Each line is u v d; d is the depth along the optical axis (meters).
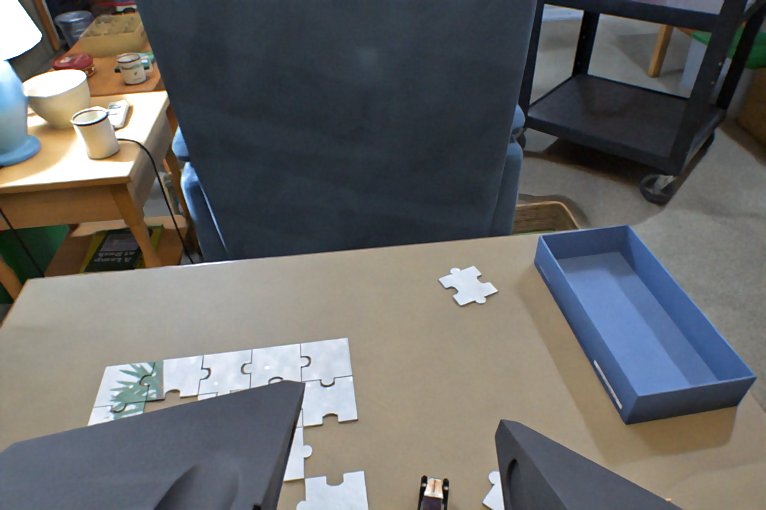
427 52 0.966
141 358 0.619
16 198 1.241
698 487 0.475
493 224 1.388
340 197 1.223
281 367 0.597
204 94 0.989
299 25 0.905
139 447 0.070
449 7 0.907
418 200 1.256
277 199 1.210
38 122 1.437
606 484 0.088
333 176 1.171
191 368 0.601
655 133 2.034
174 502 0.062
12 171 1.237
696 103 1.731
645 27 3.549
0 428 0.553
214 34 0.903
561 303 0.642
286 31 0.911
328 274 0.717
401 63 0.978
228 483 0.068
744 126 2.422
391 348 0.615
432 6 0.903
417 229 1.335
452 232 1.360
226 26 0.895
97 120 1.206
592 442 0.514
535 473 0.090
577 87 2.384
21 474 0.058
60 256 1.654
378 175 1.182
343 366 0.594
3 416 0.564
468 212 1.308
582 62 2.473
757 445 0.502
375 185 1.204
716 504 0.462
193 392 0.576
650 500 0.085
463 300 0.665
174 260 1.615
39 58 2.963
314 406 0.556
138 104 1.497
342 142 1.102
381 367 0.595
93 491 0.058
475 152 1.162
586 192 2.097
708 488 0.473
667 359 0.581
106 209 1.282
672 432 0.517
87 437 0.070
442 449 0.516
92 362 0.617
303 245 1.341
